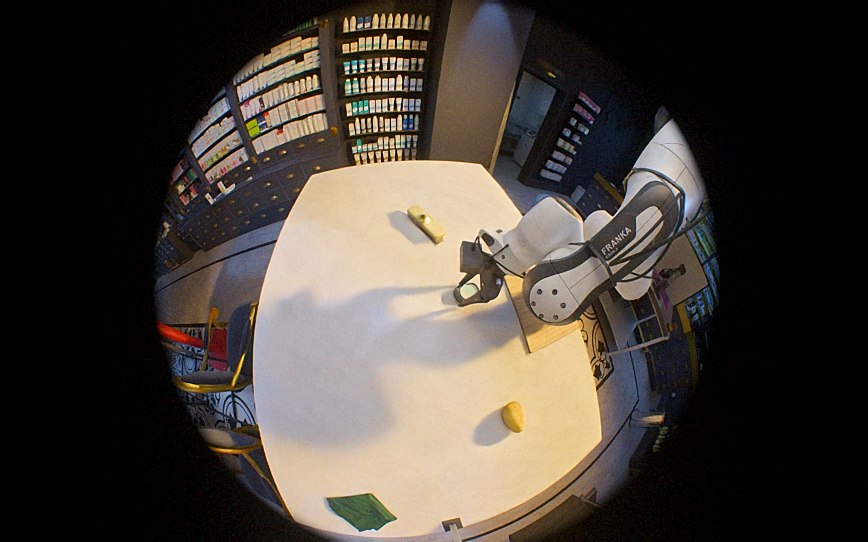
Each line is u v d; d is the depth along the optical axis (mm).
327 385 348
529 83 2039
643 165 69
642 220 79
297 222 617
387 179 836
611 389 1062
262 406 245
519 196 2586
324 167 1368
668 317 626
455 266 594
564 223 198
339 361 389
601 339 1404
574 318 167
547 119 1689
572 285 155
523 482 226
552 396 390
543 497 469
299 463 186
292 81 561
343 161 1525
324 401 322
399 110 1267
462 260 333
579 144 1750
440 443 312
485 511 168
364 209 691
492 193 888
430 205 748
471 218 738
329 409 314
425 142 1620
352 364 393
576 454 255
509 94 943
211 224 977
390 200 738
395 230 645
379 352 422
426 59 861
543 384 412
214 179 706
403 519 142
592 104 999
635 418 682
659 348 959
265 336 364
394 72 940
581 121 1470
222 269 1170
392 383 385
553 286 172
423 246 620
